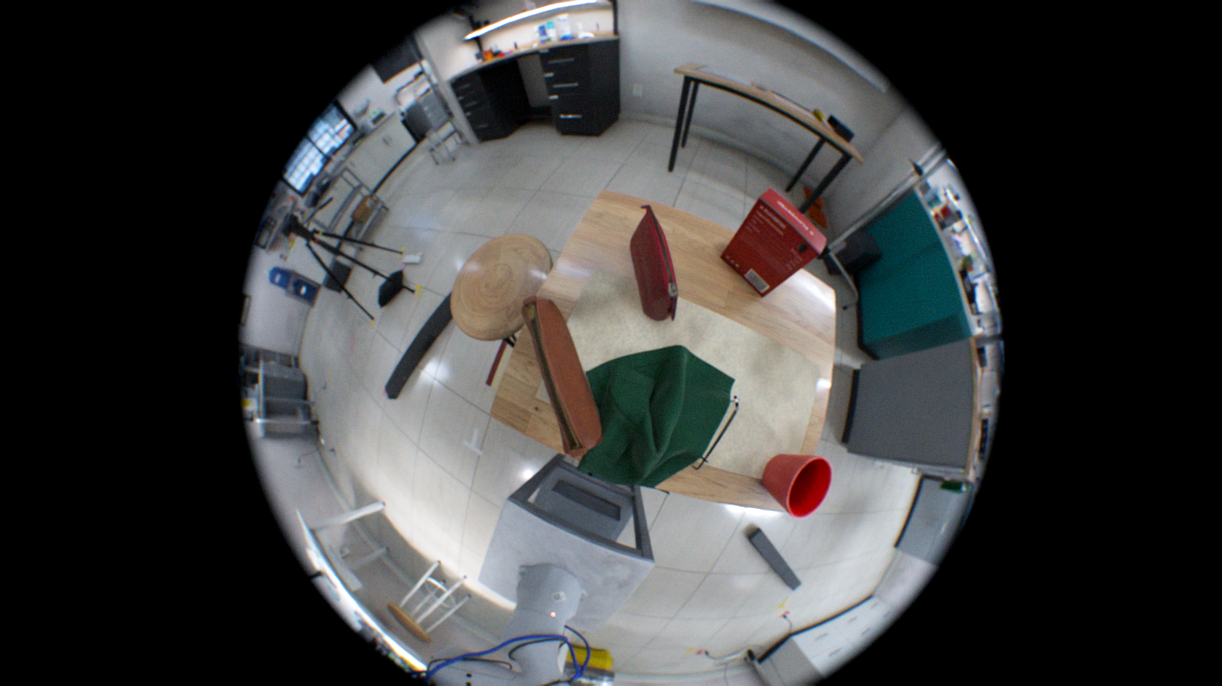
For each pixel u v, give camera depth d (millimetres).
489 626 610
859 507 747
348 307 1080
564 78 737
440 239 1134
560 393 230
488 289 491
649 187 1164
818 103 478
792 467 241
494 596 698
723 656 512
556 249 1077
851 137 368
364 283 1116
